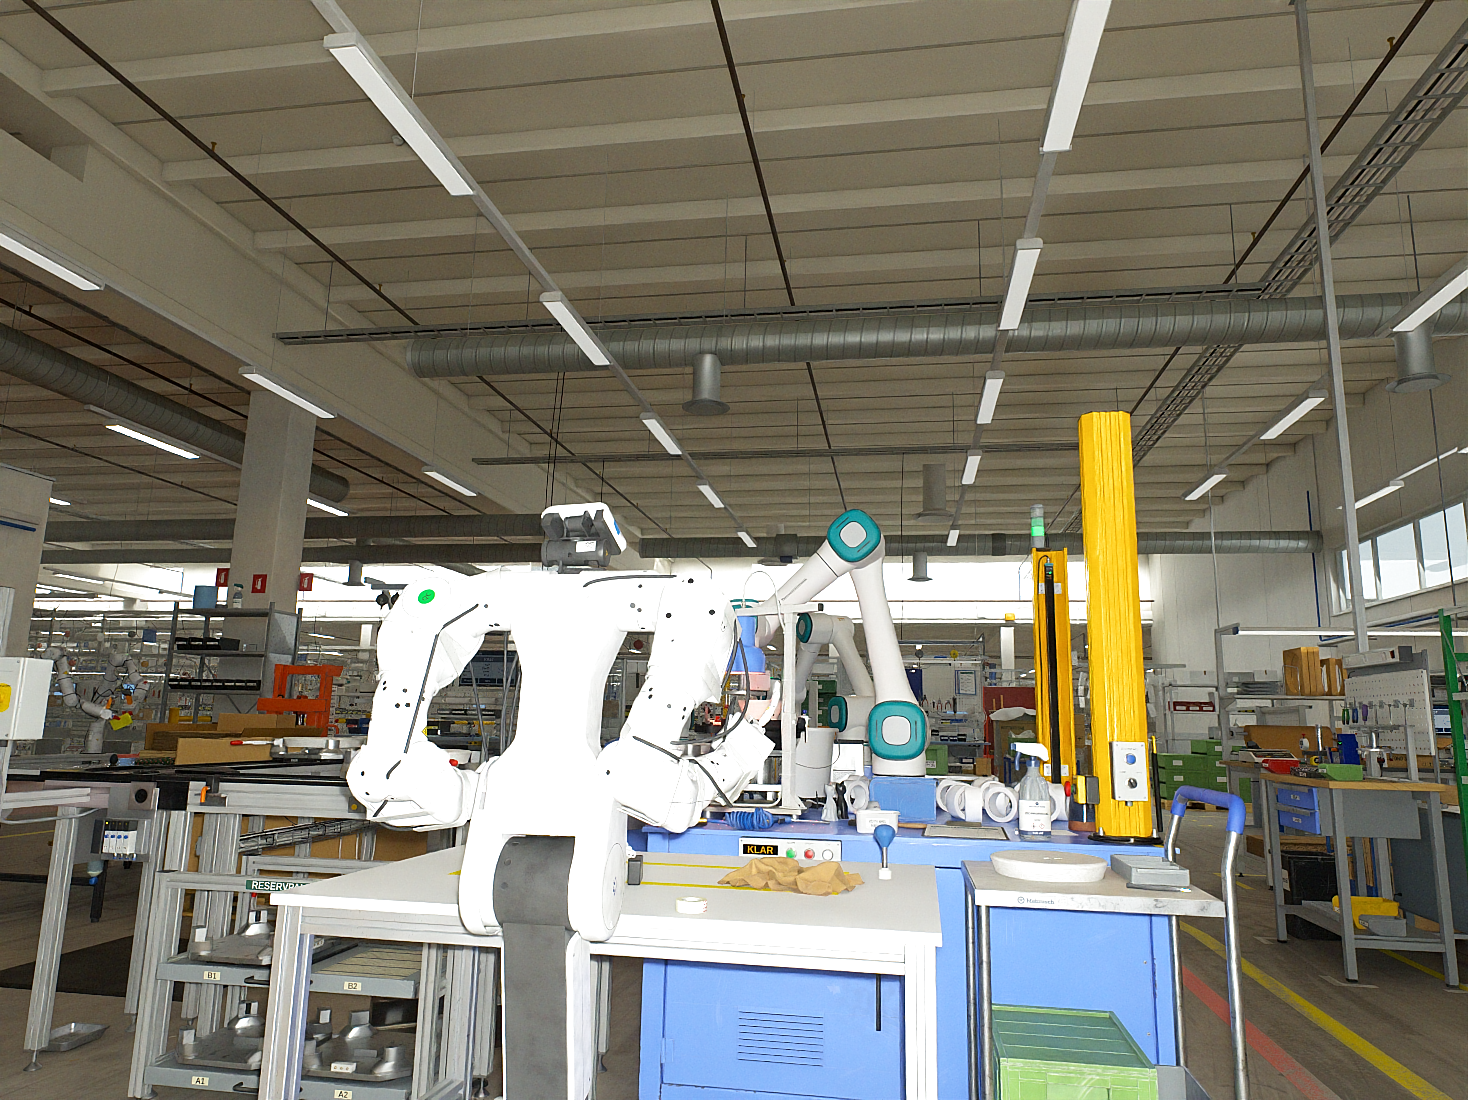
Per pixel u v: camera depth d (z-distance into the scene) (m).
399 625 1.529
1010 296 6.381
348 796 2.818
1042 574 3.843
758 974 2.508
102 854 2.902
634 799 1.422
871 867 2.237
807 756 3.500
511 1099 1.436
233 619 9.645
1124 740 2.547
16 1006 3.574
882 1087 2.410
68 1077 2.894
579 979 1.459
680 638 1.464
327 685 8.389
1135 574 2.628
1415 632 7.259
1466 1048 3.452
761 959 1.579
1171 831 2.301
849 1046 2.440
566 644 1.529
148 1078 2.661
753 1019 2.494
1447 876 4.374
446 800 1.493
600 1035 3.055
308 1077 2.646
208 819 3.412
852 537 3.397
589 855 1.405
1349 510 5.507
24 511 7.764
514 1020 1.432
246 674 9.510
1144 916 2.383
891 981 2.452
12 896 5.672
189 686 9.028
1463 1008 3.968
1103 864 2.108
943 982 2.431
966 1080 2.381
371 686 8.987
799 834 2.544
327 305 9.889
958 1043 2.400
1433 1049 3.434
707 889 1.890
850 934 1.551
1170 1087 2.175
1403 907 5.086
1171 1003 2.338
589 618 1.537
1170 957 2.265
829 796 2.913
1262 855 7.245
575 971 1.440
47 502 7.975
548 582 1.570
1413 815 4.607
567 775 1.466
